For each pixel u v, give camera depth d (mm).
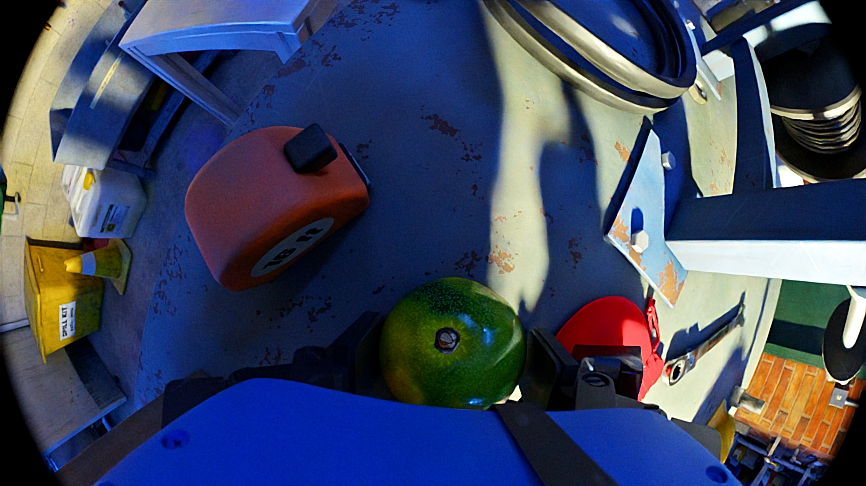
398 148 144
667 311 170
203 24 153
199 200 67
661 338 170
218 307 131
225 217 67
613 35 164
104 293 774
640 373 96
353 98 140
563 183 156
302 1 168
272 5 164
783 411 323
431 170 146
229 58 883
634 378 97
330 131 139
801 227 51
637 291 165
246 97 906
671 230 158
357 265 142
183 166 869
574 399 65
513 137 152
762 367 574
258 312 135
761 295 205
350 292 141
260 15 163
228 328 132
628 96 148
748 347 203
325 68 138
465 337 94
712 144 181
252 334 134
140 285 832
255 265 84
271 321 136
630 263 163
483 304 102
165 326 124
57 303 363
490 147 150
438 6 146
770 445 380
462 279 116
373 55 141
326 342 140
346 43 139
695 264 148
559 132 156
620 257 162
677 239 148
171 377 124
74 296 507
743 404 170
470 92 148
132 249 822
